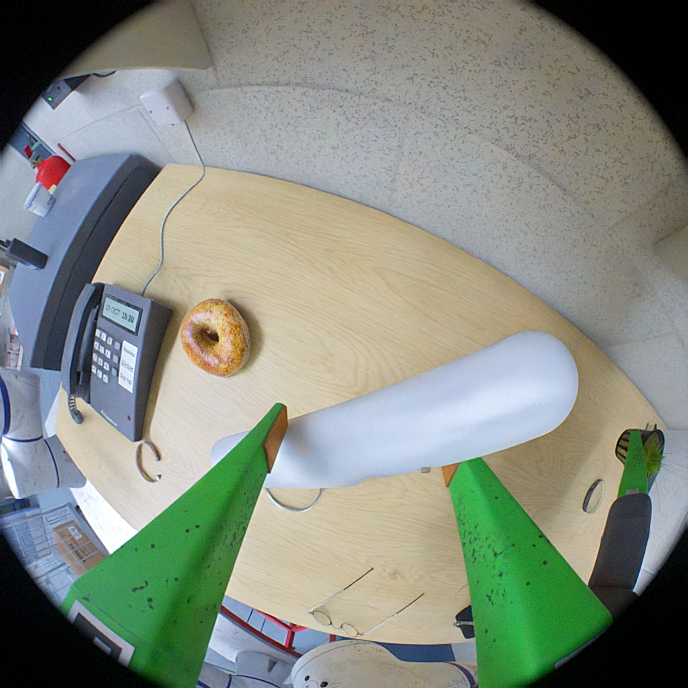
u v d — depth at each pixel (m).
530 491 0.258
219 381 0.287
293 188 0.326
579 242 0.174
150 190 0.340
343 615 0.230
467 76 0.095
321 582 0.244
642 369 0.229
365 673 0.061
